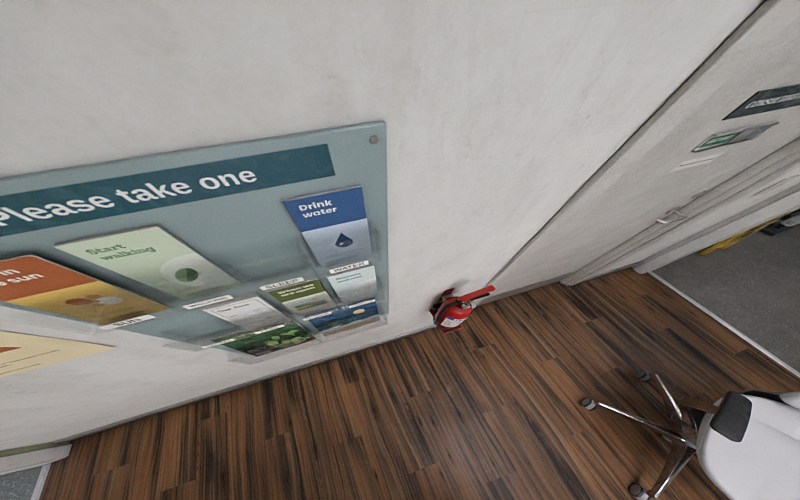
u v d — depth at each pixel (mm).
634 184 749
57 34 156
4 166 208
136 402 1081
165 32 169
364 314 839
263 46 190
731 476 859
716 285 1890
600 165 494
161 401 1217
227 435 1357
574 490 1181
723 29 300
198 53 183
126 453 1317
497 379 1504
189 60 185
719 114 552
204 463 1282
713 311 1754
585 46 267
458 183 409
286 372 1516
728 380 1468
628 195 812
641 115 396
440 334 1696
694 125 561
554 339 1654
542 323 1729
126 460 1298
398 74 236
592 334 1669
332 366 1578
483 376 1517
